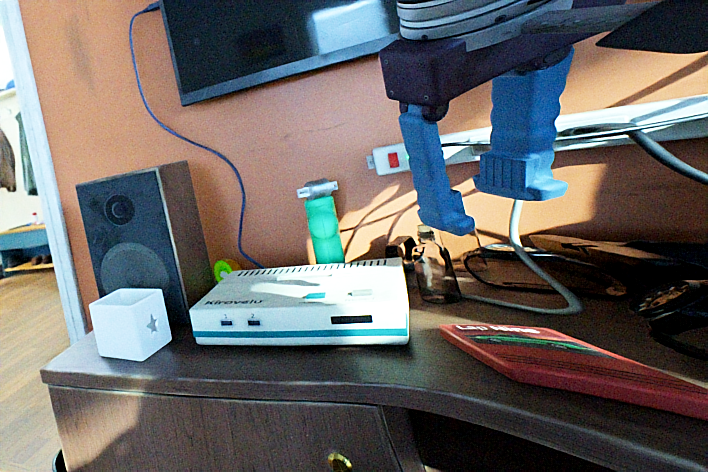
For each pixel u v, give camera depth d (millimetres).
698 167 667
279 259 920
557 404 414
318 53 777
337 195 849
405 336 495
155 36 1010
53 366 698
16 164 5142
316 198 727
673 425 411
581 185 692
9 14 1199
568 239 639
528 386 431
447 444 670
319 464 491
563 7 323
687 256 616
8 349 2651
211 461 563
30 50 1199
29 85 1188
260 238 936
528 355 449
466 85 339
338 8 751
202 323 635
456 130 737
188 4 891
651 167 675
